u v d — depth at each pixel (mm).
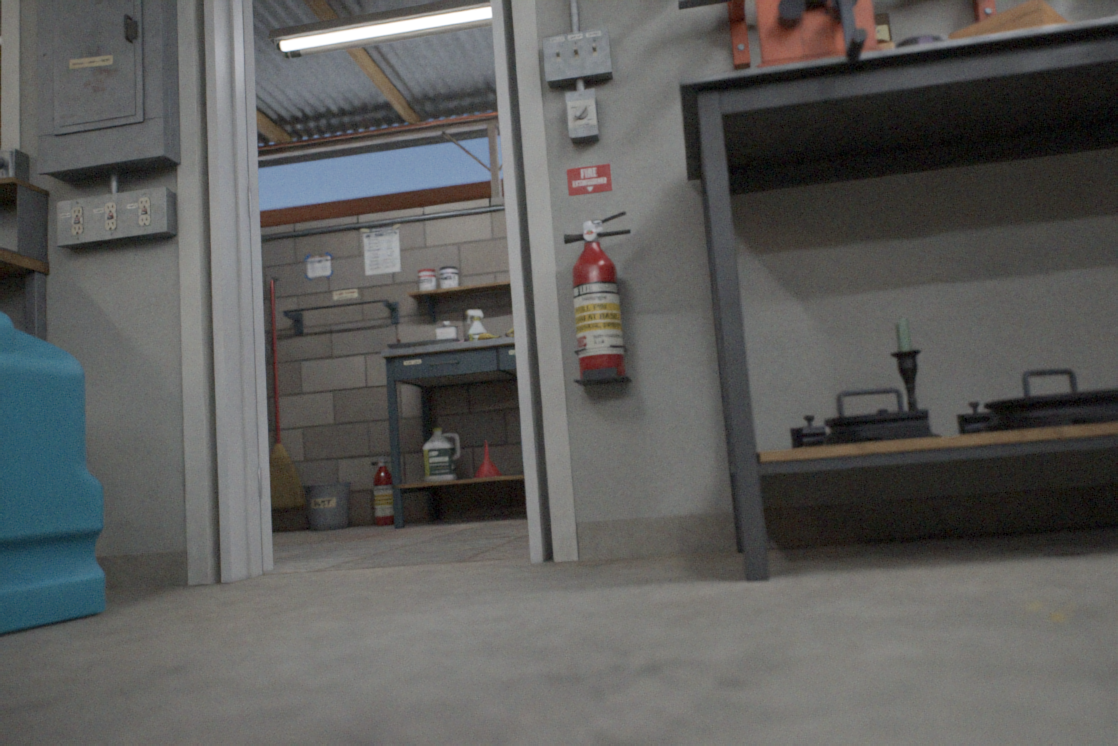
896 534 1961
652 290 2114
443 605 1499
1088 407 1498
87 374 2336
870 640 959
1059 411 1506
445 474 4456
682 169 2133
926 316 2005
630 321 2114
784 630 1052
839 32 1538
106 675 1103
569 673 917
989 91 1705
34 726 865
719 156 1574
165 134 2291
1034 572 1340
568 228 2164
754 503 1500
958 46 1500
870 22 1531
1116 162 1973
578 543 2074
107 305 2348
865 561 1637
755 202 2096
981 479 1949
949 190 2026
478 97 5171
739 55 2108
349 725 781
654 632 1105
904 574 1431
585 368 2012
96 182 2394
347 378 5083
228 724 817
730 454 1985
